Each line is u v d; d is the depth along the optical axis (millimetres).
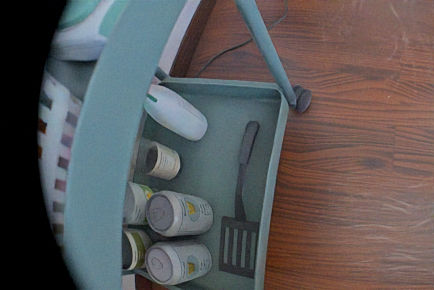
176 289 351
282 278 478
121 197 115
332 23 622
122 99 112
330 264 487
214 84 442
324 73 587
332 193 523
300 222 508
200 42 613
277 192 522
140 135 454
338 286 476
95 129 93
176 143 460
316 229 505
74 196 77
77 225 77
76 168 80
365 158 541
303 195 521
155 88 338
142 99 130
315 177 530
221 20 630
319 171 533
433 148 547
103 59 92
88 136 88
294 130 554
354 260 490
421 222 509
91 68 141
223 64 594
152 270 290
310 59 596
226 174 448
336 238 501
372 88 579
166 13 135
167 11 135
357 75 586
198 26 594
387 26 621
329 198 520
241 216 421
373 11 633
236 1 242
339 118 561
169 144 460
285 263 486
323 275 481
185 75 584
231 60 597
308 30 616
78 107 111
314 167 535
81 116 82
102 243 94
